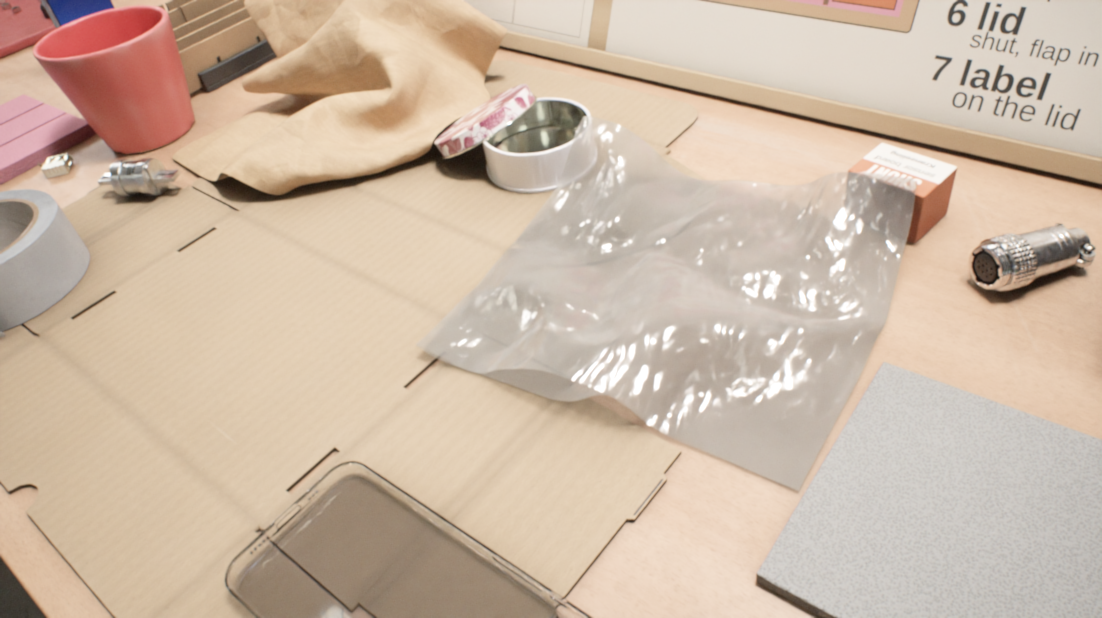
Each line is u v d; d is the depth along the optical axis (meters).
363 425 0.427
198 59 0.768
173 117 0.701
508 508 0.376
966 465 0.354
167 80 0.682
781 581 0.327
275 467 0.414
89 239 0.607
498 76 0.713
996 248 0.423
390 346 0.470
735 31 0.621
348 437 0.423
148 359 0.493
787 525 0.345
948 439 0.365
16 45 0.942
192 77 0.769
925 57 0.541
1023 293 0.435
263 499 0.400
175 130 0.708
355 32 0.634
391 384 0.447
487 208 0.562
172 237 0.592
